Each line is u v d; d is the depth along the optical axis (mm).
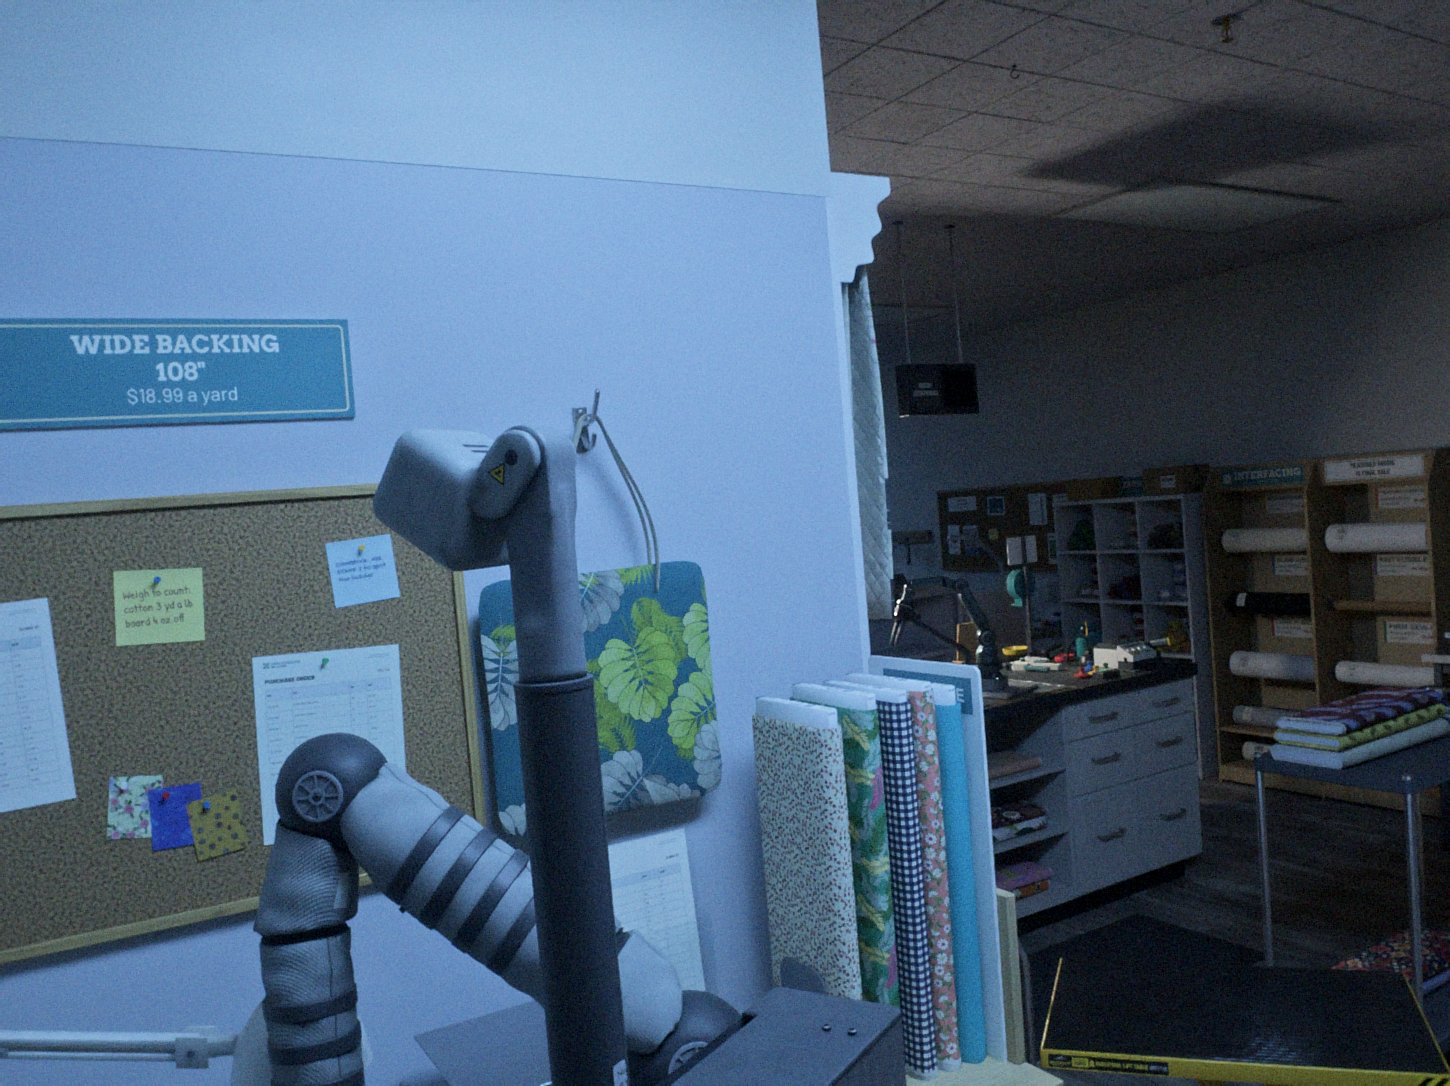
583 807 738
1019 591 5527
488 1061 1408
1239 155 4027
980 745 1696
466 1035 1487
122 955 1376
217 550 1431
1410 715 3274
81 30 1369
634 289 1745
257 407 1463
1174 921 4390
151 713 1389
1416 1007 2201
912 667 1817
